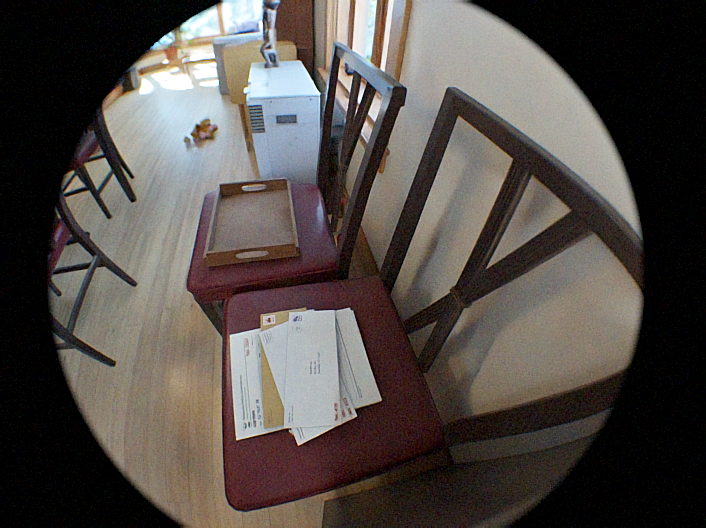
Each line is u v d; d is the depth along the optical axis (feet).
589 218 0.800
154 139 7.112
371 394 1.639
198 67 13.584
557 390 1.172
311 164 4.274
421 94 1.980
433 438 1.525
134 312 3.541
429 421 1.585
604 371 0.916
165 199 5.242
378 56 3.513
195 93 10.025
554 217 1.099
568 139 0.949
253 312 1.993
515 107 1.177
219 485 2.376
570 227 0.886
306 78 3.981
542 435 1.268
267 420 1.500
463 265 1.843
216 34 13.993
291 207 2.651
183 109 8.747
